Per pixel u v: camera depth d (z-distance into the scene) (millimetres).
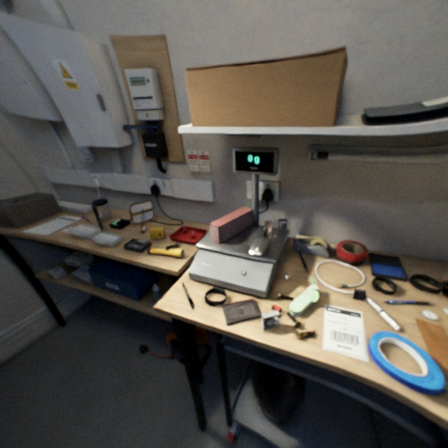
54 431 1360
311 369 816
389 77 762
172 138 1139
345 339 654
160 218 1375
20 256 1550
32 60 1117
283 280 875
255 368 1127
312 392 1264
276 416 1093
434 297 779
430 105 567
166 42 956
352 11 740
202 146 1112
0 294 1600
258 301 792
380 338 634
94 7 1023
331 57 520
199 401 1116
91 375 1526
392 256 956
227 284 827
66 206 1517
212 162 1131
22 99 1301
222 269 850
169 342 1506
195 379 1037
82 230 1224
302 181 1011
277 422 1137
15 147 1540
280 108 602
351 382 778
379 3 724
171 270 958
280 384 1039
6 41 1207
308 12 769
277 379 1043
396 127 533
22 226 1352
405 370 589
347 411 1202
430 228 912
